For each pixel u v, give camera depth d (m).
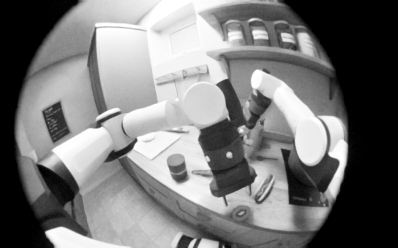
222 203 0.283
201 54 0.591
